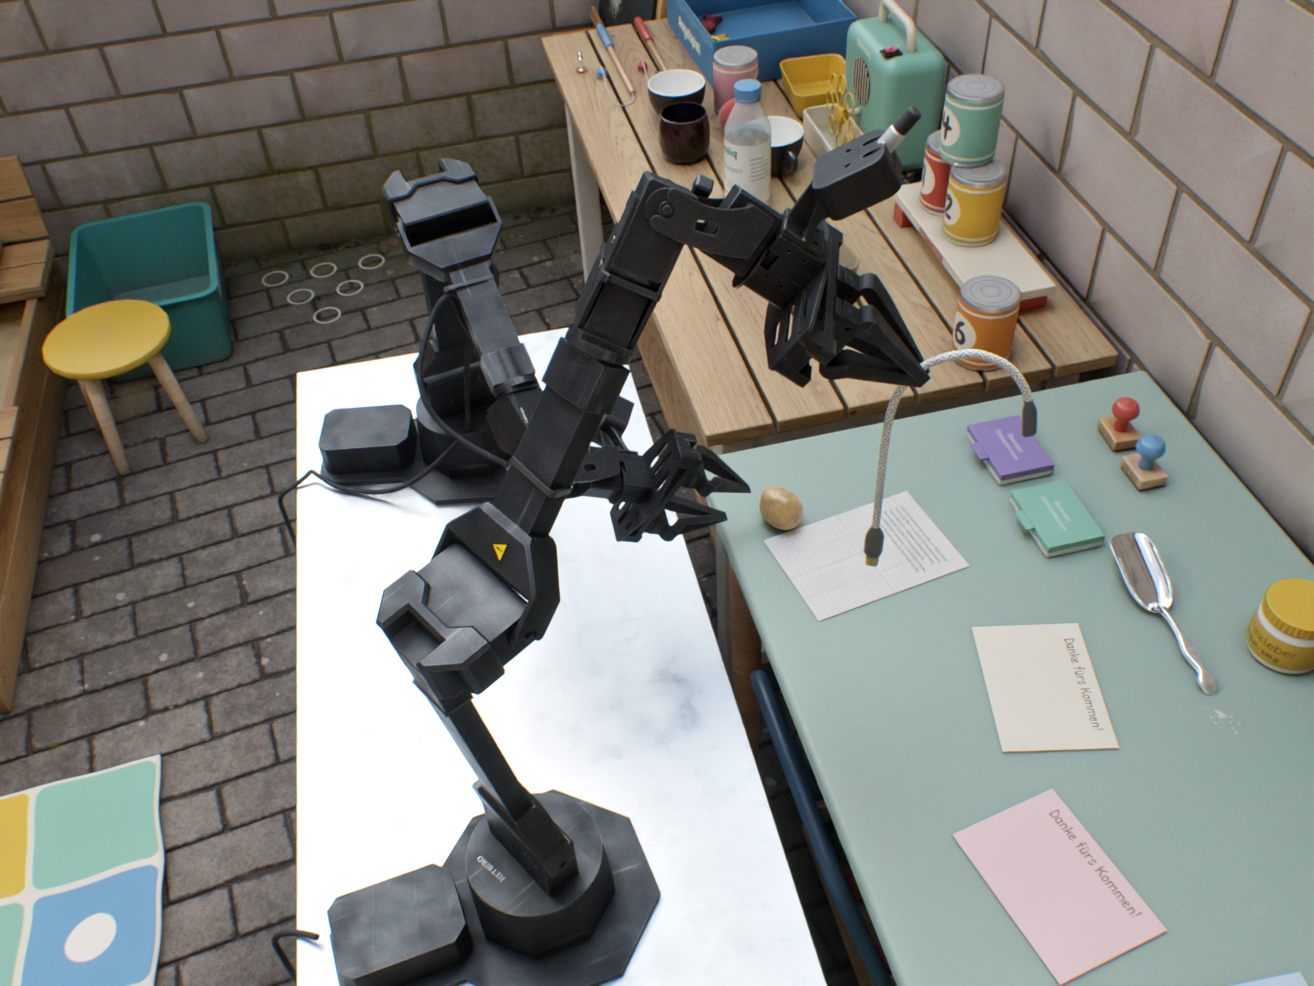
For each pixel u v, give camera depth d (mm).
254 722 2076
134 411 2696
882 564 1295
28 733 2091
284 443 2593
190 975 1761
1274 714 1135
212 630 2230
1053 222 1679
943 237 1687
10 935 1813
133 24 2671
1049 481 1370
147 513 2462
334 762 1275
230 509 2460
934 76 1783
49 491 2521
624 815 1200
